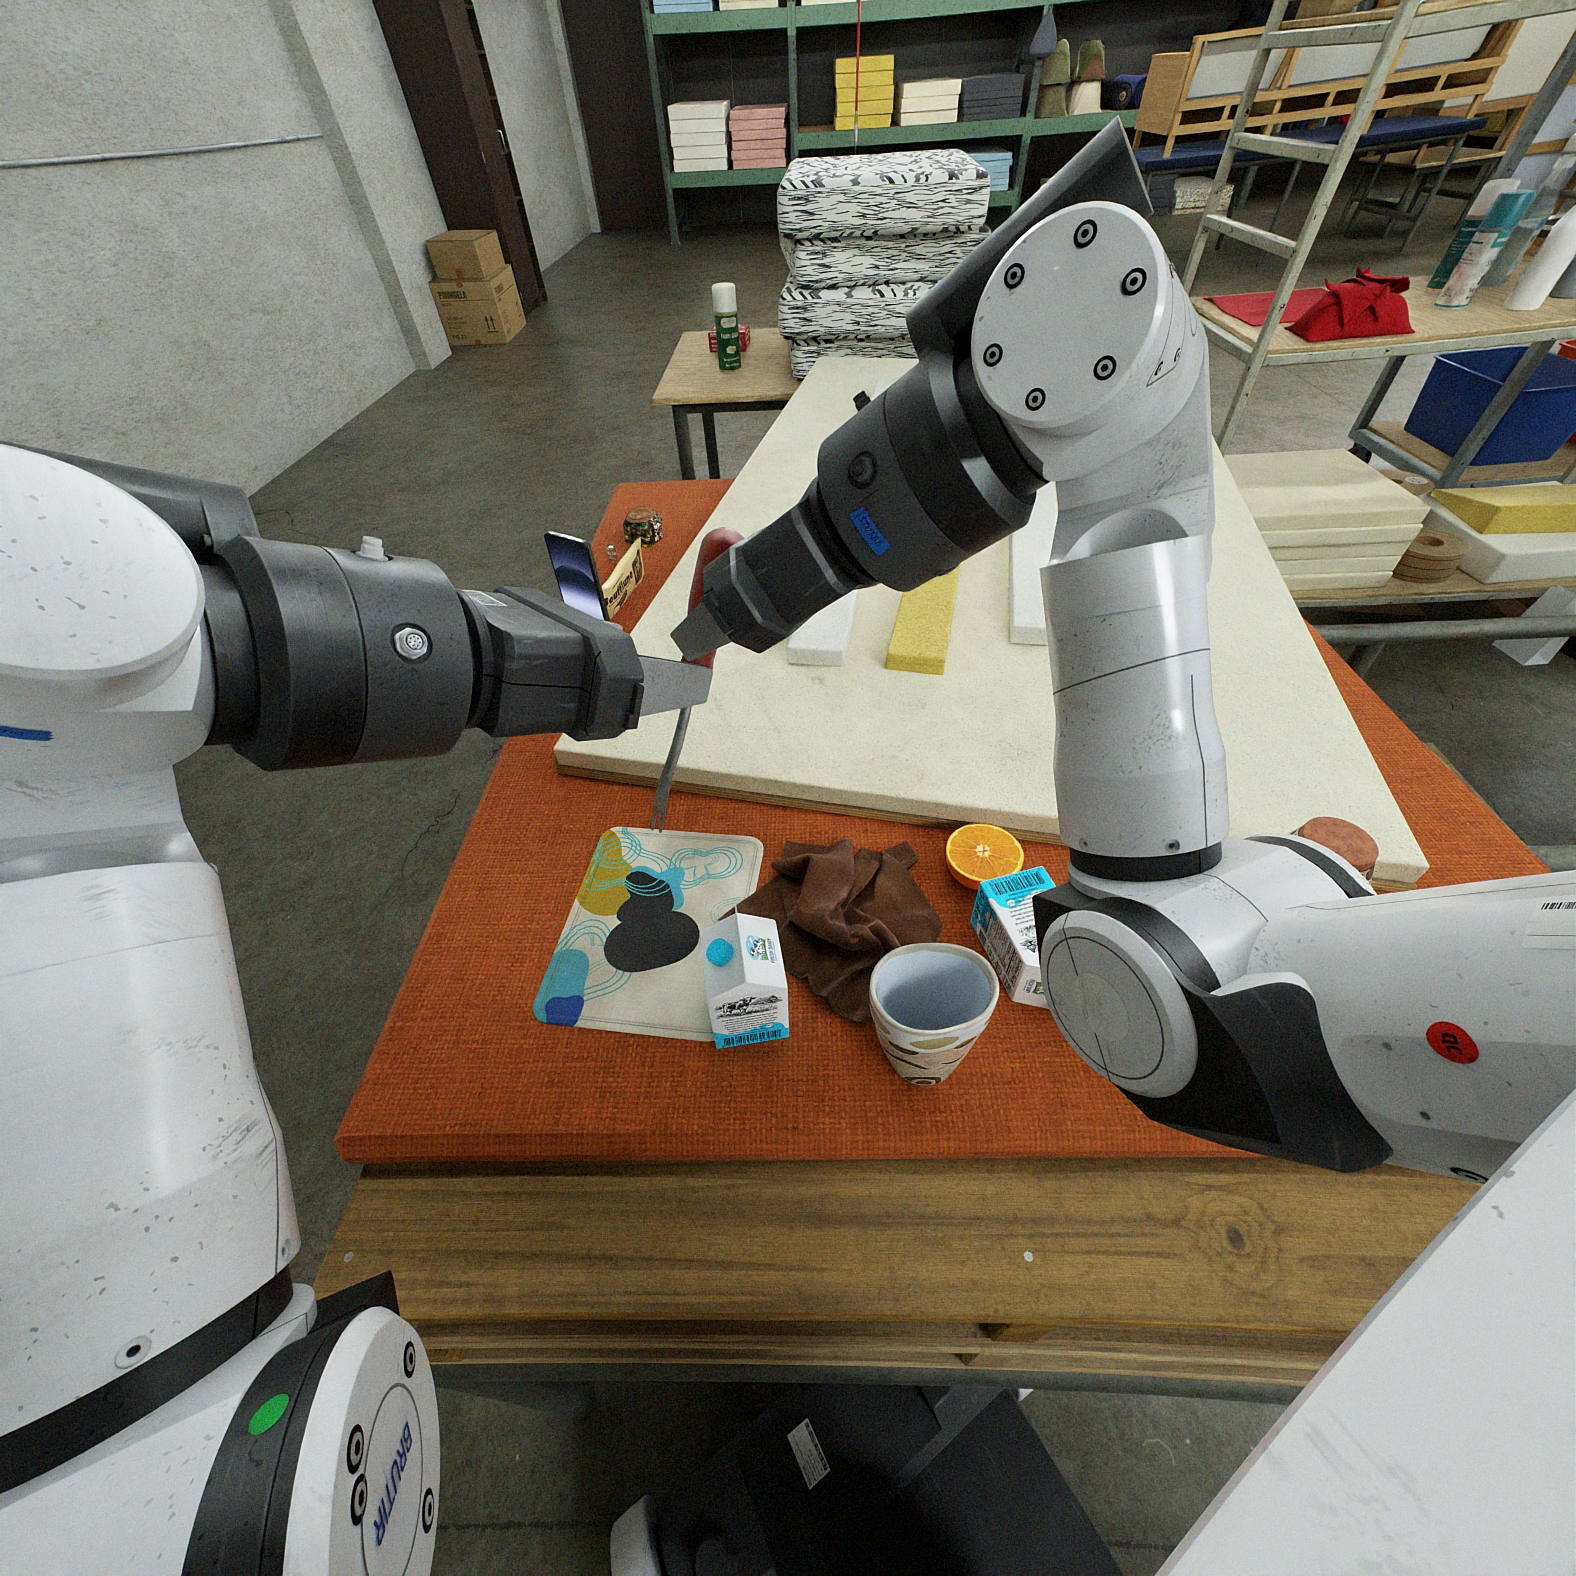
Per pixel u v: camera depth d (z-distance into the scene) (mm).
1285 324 1876
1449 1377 62
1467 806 719
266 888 1810
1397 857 632
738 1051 567
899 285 1798
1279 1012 237
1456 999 199
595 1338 554
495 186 5481
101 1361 178
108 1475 168
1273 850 312
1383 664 2286
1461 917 209
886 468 311
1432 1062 205
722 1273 491
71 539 194
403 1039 584
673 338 5450
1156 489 320
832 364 1740
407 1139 530
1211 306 2043
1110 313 234
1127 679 288
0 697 189
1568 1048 178
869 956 617
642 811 757
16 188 2698
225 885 1822
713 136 7753
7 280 2640
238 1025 225
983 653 871
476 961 634
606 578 1111
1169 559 276
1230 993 246
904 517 318
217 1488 162
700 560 436
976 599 959
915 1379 640
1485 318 1784
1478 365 2931
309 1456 165
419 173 5244
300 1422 169
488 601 346
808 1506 869
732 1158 530
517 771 807
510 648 305
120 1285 182
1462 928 206
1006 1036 568
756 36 8163
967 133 7686
